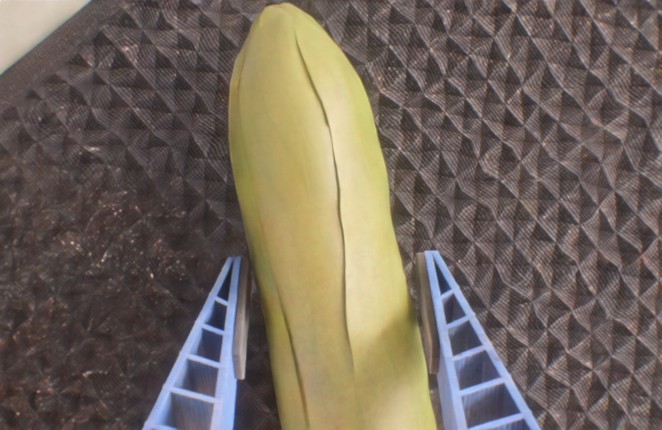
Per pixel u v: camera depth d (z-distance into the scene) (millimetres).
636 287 230
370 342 192
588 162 231
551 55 231
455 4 231
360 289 191
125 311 226
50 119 226
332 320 190
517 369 229
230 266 207
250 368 226
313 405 193
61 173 226
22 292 225
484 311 229
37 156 226
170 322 226
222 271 205
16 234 225
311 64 190
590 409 229
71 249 226
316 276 190
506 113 230
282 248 191
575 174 230
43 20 230
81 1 230
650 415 229
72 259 226
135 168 227
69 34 227
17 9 229
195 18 228
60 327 225
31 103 226
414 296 228
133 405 225
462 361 178
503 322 229
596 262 230
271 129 188
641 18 232
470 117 230
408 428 196
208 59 228
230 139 200
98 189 226
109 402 225
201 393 185
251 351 226
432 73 230
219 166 227
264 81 190
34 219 226
